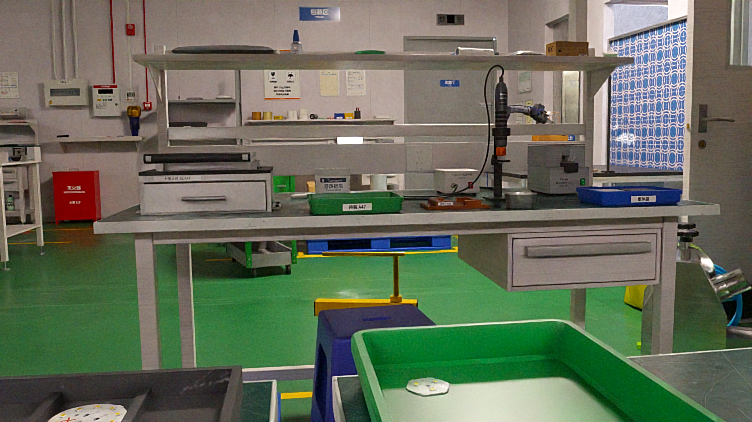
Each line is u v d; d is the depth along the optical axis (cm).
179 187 151.7
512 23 793.9
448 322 323.6
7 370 259.0
